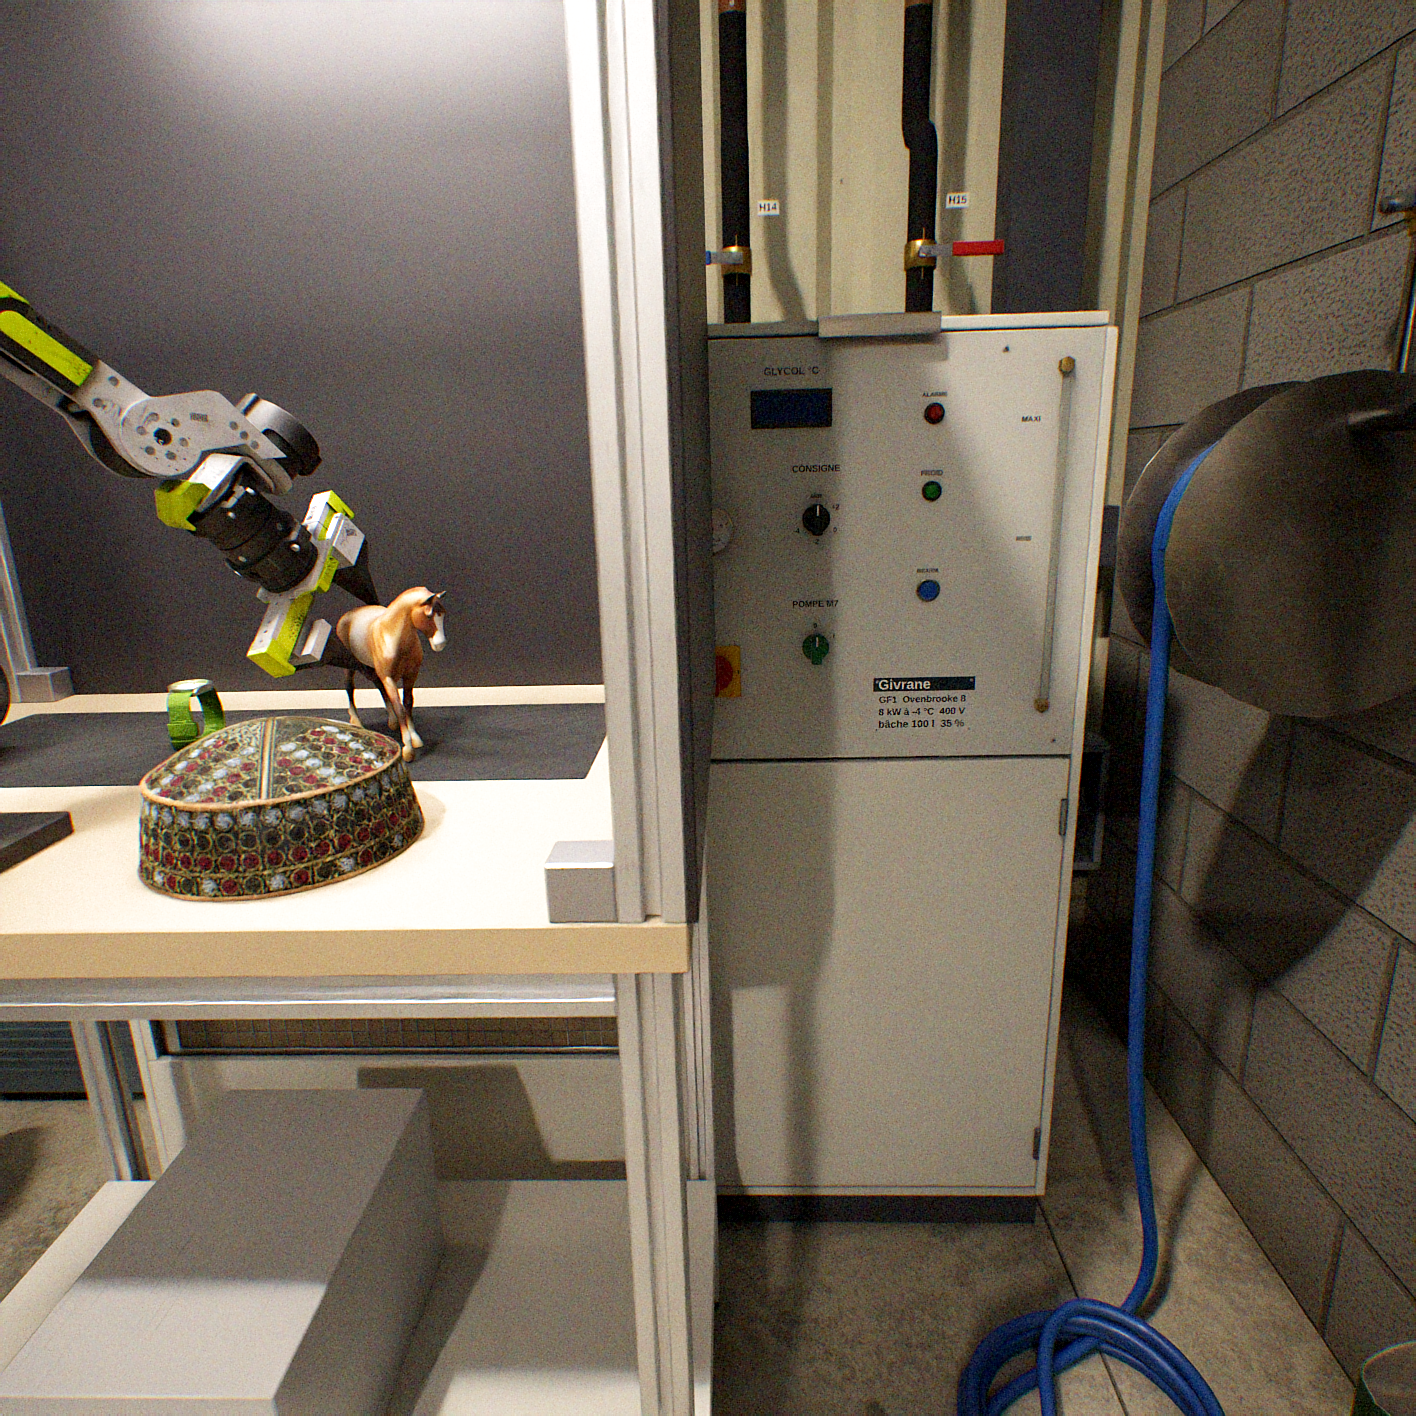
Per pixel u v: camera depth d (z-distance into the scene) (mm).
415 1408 935
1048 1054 1310
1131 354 1886
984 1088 1323
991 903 1246
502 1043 1359
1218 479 857
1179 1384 1117
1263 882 1342
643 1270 589
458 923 519
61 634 1097
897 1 1702
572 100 406
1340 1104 1176
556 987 545
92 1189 1545
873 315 1039
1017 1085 1320
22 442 1038
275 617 762
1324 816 1199
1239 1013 1413
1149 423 1685
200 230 975
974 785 1202
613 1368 971
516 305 986
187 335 1003
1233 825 1421
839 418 1090
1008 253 1705
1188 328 1534
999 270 1763
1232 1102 1438
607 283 425
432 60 927
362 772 598
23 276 992
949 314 1874
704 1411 924
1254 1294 1293
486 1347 998
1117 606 1841
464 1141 1382
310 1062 1353
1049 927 1252
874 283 1830
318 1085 1364
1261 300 1321
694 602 532
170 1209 897
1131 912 1800
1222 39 1413
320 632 787
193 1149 977
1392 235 1057
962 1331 1250
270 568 750
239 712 1006
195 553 1066
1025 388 1074
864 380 1078
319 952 523
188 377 1015
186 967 528
